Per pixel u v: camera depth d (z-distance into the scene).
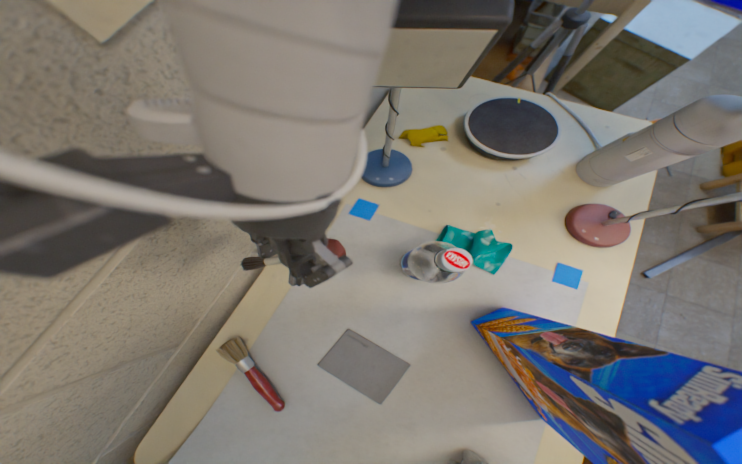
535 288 0.443
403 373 0.399
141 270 0.233
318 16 0.060
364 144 0.135
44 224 0.067
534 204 0.494
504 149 0.486
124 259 0.212
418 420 0.382
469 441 0.374
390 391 0.392
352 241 0.471
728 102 0.316
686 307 1.127
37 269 0.073
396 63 0.215
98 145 0.155
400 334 0.420
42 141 0.133
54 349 0.198
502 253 0.456
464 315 0.429
